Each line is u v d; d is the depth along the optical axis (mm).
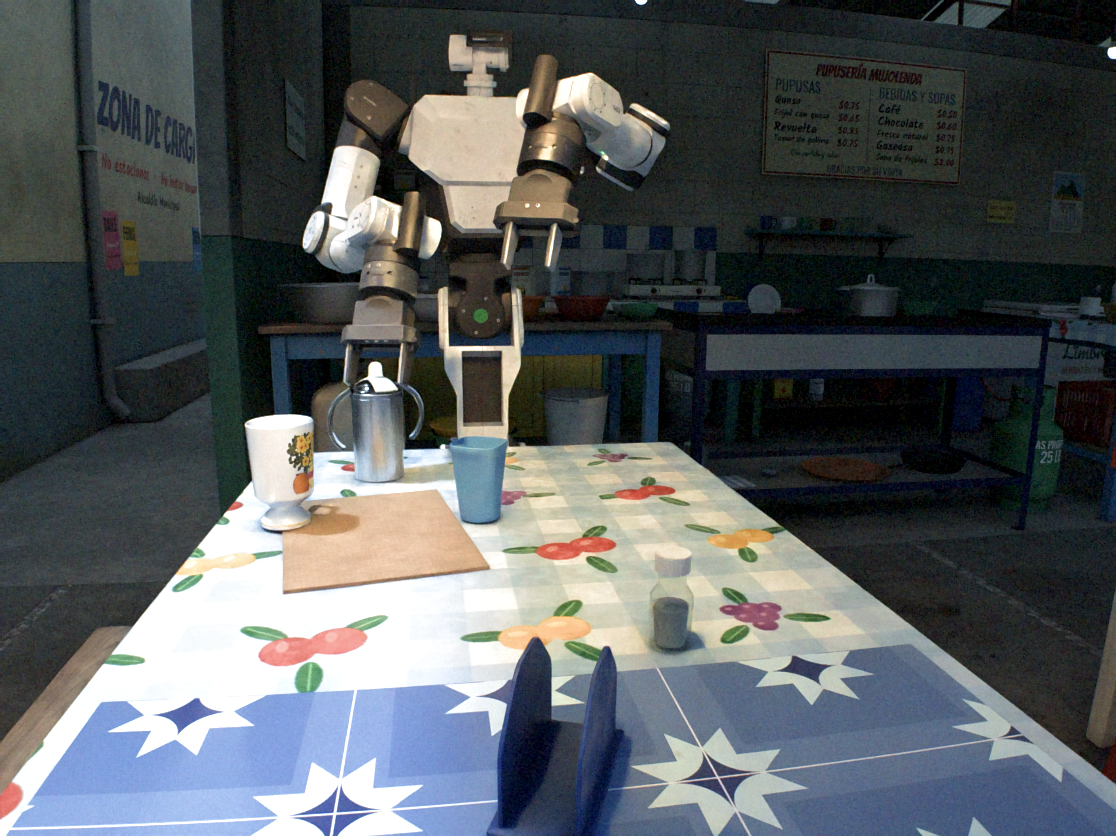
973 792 453
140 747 493
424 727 527
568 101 1028
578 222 1006
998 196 5204
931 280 5250
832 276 5127
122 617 2272
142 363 5299
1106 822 420
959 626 2257
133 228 5476
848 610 713
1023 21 8079
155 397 5127
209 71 2252
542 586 768
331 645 642
